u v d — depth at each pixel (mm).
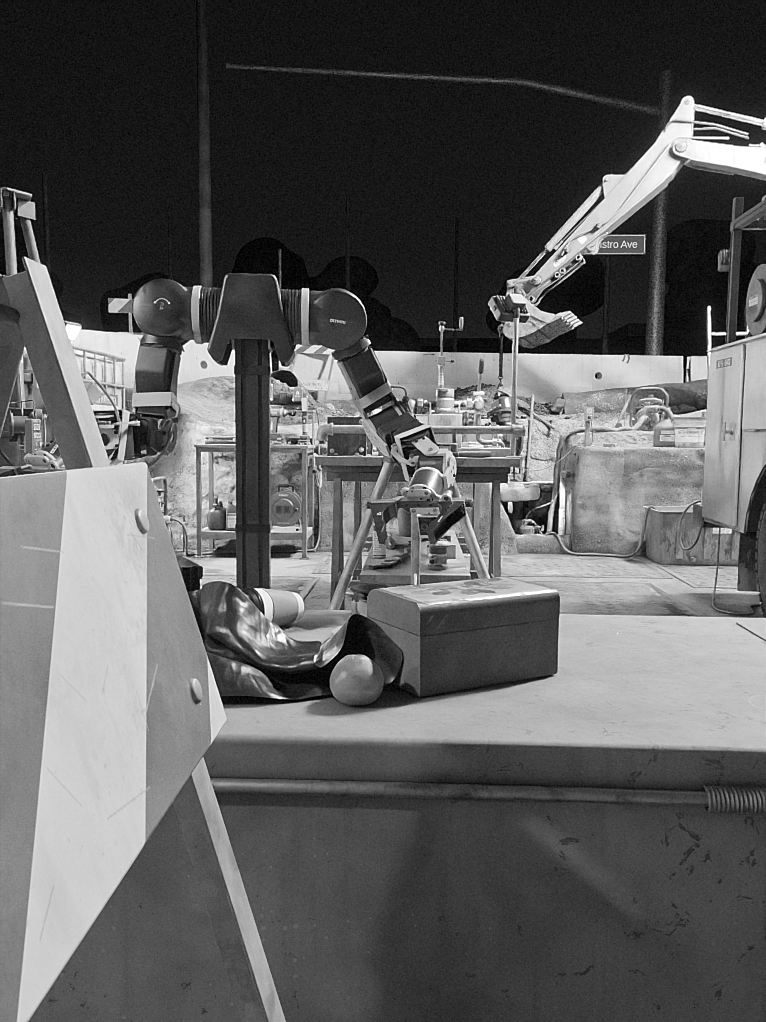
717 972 846
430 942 855
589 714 921
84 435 565
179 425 7455
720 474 4723
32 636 399
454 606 982
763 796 813
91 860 394
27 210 4433
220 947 624
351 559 2764
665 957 847
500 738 846
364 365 1605
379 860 849
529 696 981
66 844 377
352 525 7108
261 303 1538
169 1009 872
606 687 1020
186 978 868
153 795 480
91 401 1280
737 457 4493
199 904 861
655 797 820
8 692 366
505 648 1022
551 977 853
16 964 321
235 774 849
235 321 1537
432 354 12955
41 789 370
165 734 521
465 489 7068
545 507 7905
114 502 547
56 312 580
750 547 4519
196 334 1553
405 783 834
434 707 939
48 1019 878
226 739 847
